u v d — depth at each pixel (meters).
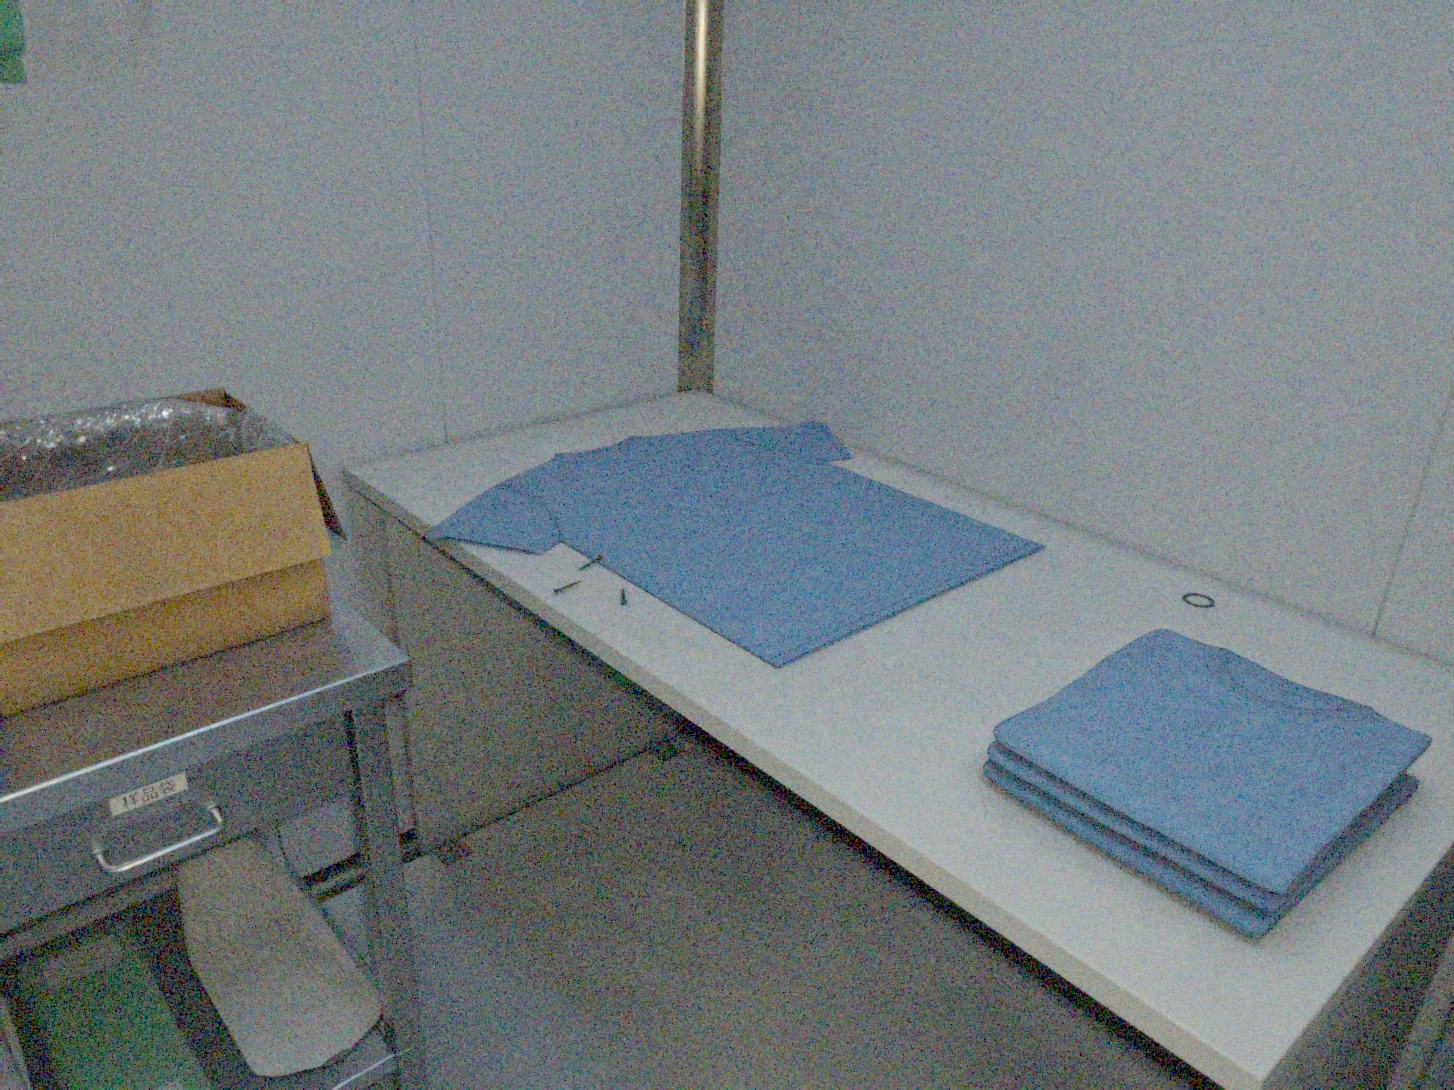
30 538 1.034
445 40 1.628
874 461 1.838
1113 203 1.447
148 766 1.051
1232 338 1.375
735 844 2.146
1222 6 1.284
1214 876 0.877
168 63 1.401
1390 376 1.252
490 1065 1.667
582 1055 1.689
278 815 1.202
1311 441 1.335
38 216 1.363
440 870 2.051
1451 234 1.172
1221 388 1.402
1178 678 1.117
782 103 1.837
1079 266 1.507
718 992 1.810
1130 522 1.549
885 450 1.864
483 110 1.705
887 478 1.767
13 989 1.521
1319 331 1.296
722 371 2.131
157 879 1.777
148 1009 1.459
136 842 1.102
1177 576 1.469
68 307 1.418
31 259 1.374
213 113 1.455
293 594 1.244
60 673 1.103
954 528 1.580
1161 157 1.383
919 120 1.641
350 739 1.247
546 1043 1.707
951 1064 1.697
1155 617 1.359
